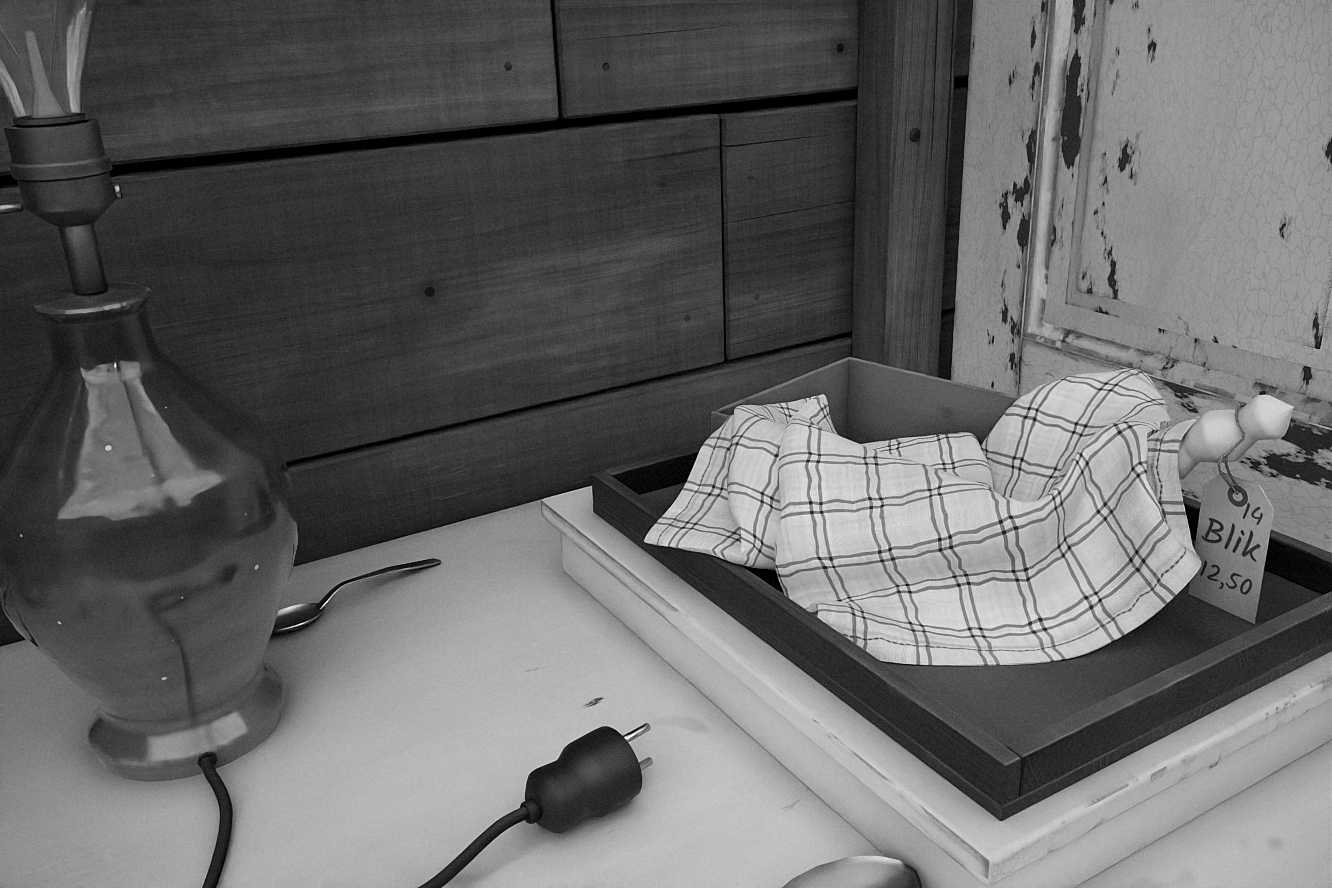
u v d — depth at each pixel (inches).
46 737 23.25
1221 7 27.03
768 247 34.77
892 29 32.70
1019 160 32.96
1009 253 34.06
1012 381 35.11
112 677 20.49
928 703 18.10
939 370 40.08
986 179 34.18
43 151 18.48
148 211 25.62
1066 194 32.30
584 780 19.67
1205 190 28.40
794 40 32.92
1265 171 27.00
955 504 21.03
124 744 21.73
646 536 23.69
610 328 32.69
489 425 31.65
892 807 18.12
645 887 18.78
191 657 20.66
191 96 25.33
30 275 24.82
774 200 34.36
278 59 26.01
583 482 33.79
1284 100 26.25
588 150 30.66
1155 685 18.34
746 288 34.81
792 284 35.68
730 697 22.64
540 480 33.00
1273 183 26.90
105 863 19.82
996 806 17.03
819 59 33.56
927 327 36.79
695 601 23.33
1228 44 27.08
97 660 20.10
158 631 19.88
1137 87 29.37
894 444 26.82
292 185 27.02
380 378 29.59
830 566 21.76
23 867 19.82
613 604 26.59
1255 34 26.49
